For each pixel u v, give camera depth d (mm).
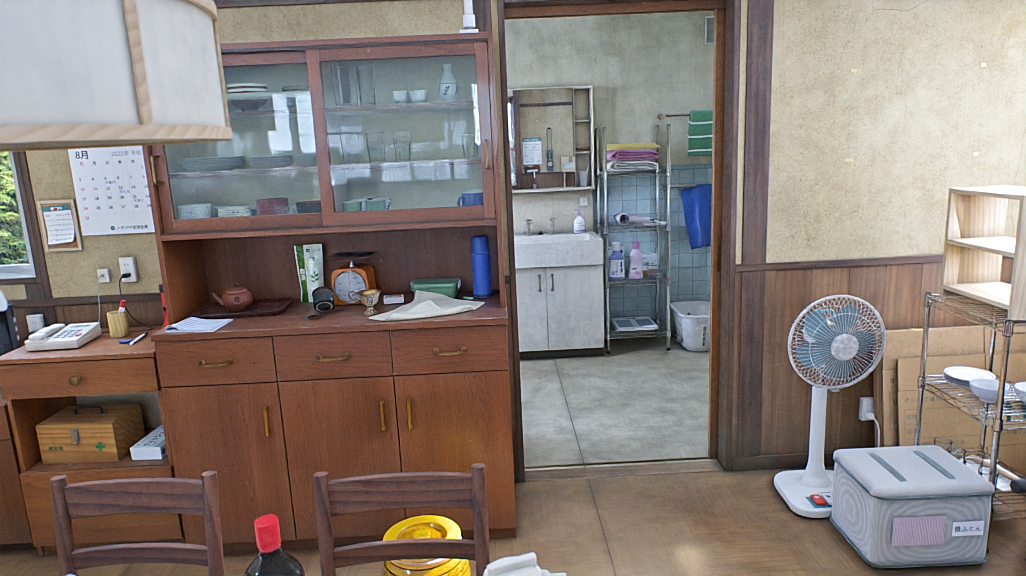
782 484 2933
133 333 2826
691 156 5055
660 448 3421
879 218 2940
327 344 2488
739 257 2959
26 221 2847
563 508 2908
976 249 2495
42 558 2717
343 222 2531
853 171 2897
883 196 2921
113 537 2704
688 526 2732
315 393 2524
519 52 4876
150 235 2876
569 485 3098
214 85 738
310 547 2695
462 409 2552
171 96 647
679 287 5254
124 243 2880
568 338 4828
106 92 585
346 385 2521
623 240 5169
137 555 1544
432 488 1497
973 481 2354
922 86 2833
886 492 2330
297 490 2601
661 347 5042
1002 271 3002
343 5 2712
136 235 2875
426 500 1504
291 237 2876
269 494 2601
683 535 2672
